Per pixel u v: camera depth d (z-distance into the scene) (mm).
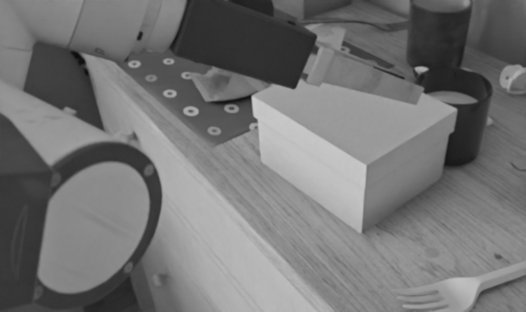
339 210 525
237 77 686
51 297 229
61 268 228
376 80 400
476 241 496
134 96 740
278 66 357
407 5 901
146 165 250
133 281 1480
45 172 206
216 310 839
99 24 301
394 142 482
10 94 264
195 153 629
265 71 356
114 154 232
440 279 464
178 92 741
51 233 218
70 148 219
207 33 331
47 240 217
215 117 686
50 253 221
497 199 539
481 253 484
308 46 358
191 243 808
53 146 220
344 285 466
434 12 685
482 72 739
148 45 338
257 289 630
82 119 1824
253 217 540
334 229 520
